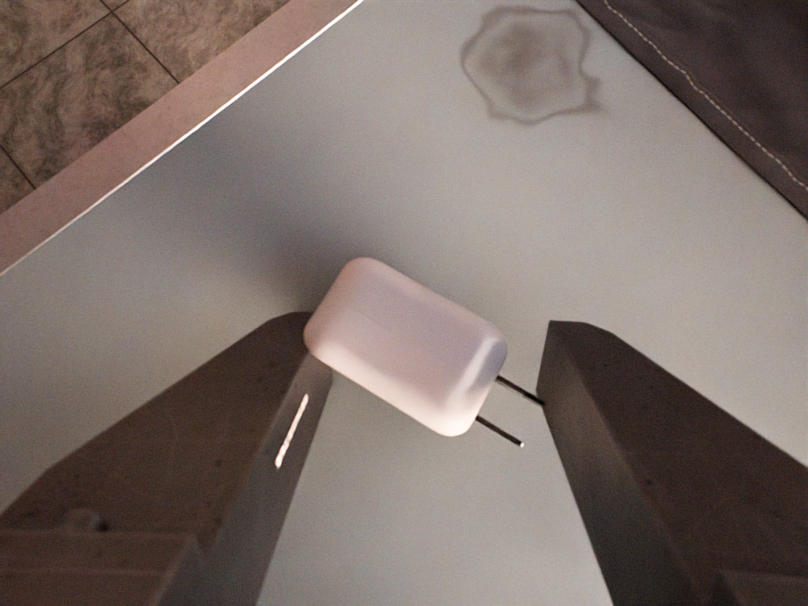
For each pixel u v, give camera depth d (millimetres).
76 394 143
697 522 61
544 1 172
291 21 174
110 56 845
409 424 137
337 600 127
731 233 148
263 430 76
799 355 138
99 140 803
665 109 159
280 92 167
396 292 97
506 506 131
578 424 92
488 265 148
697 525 61
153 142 164
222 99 167
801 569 56
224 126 165
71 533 52
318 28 173
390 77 167
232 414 80
